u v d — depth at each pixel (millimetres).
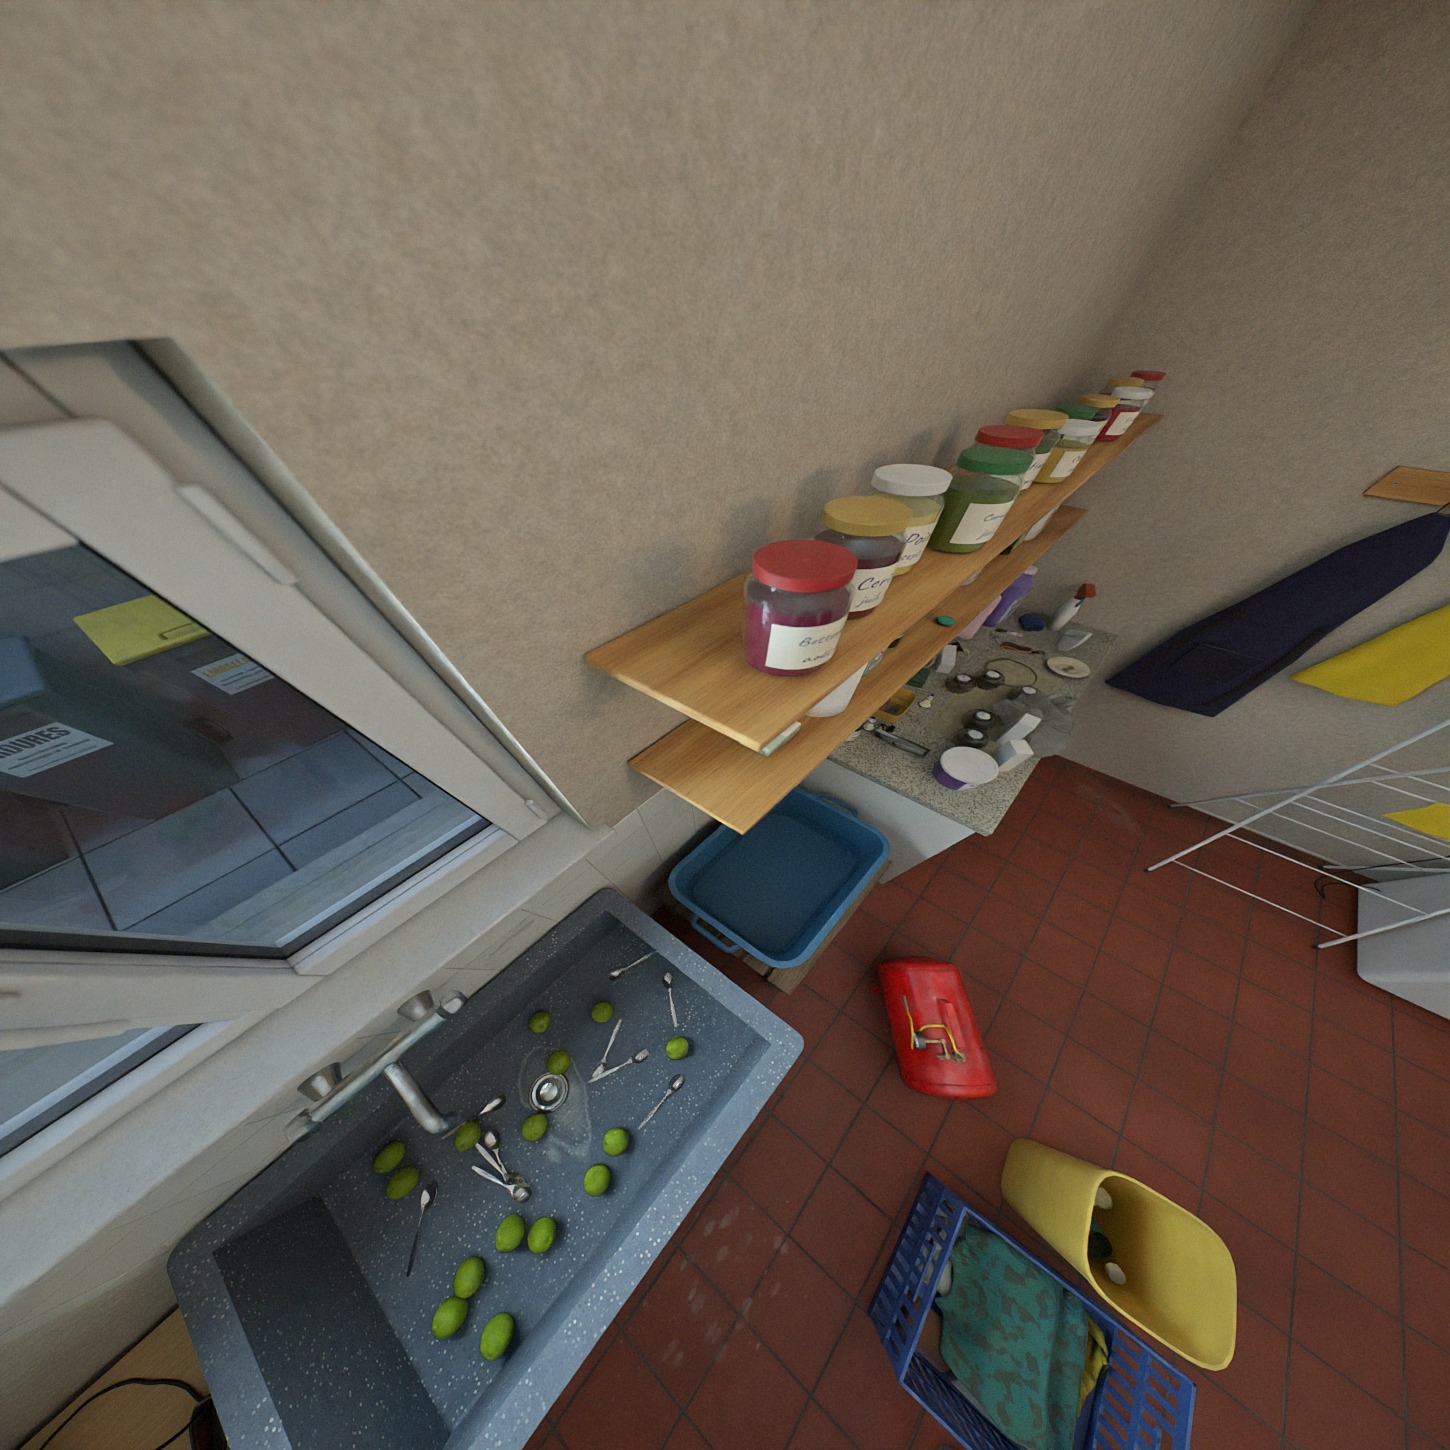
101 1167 546
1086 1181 1042
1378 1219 1224
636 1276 676
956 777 1185
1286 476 1220
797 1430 1009
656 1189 777
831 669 490
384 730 465
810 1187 1272
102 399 239
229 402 219
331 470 260
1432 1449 989
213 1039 604
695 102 272
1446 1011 1491
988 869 1926
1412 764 1524
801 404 511
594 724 627
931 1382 1004
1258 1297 1134
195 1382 802
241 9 163
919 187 434
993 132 456
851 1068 1458
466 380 279
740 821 683
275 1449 579
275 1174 753
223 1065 614
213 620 312
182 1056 586
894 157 393
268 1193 738
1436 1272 1160
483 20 201
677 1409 1029
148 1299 779
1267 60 813
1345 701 1504
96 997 427
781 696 461
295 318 216
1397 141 844
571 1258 825
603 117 248
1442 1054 1474
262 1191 740
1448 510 1111
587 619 486
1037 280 723
